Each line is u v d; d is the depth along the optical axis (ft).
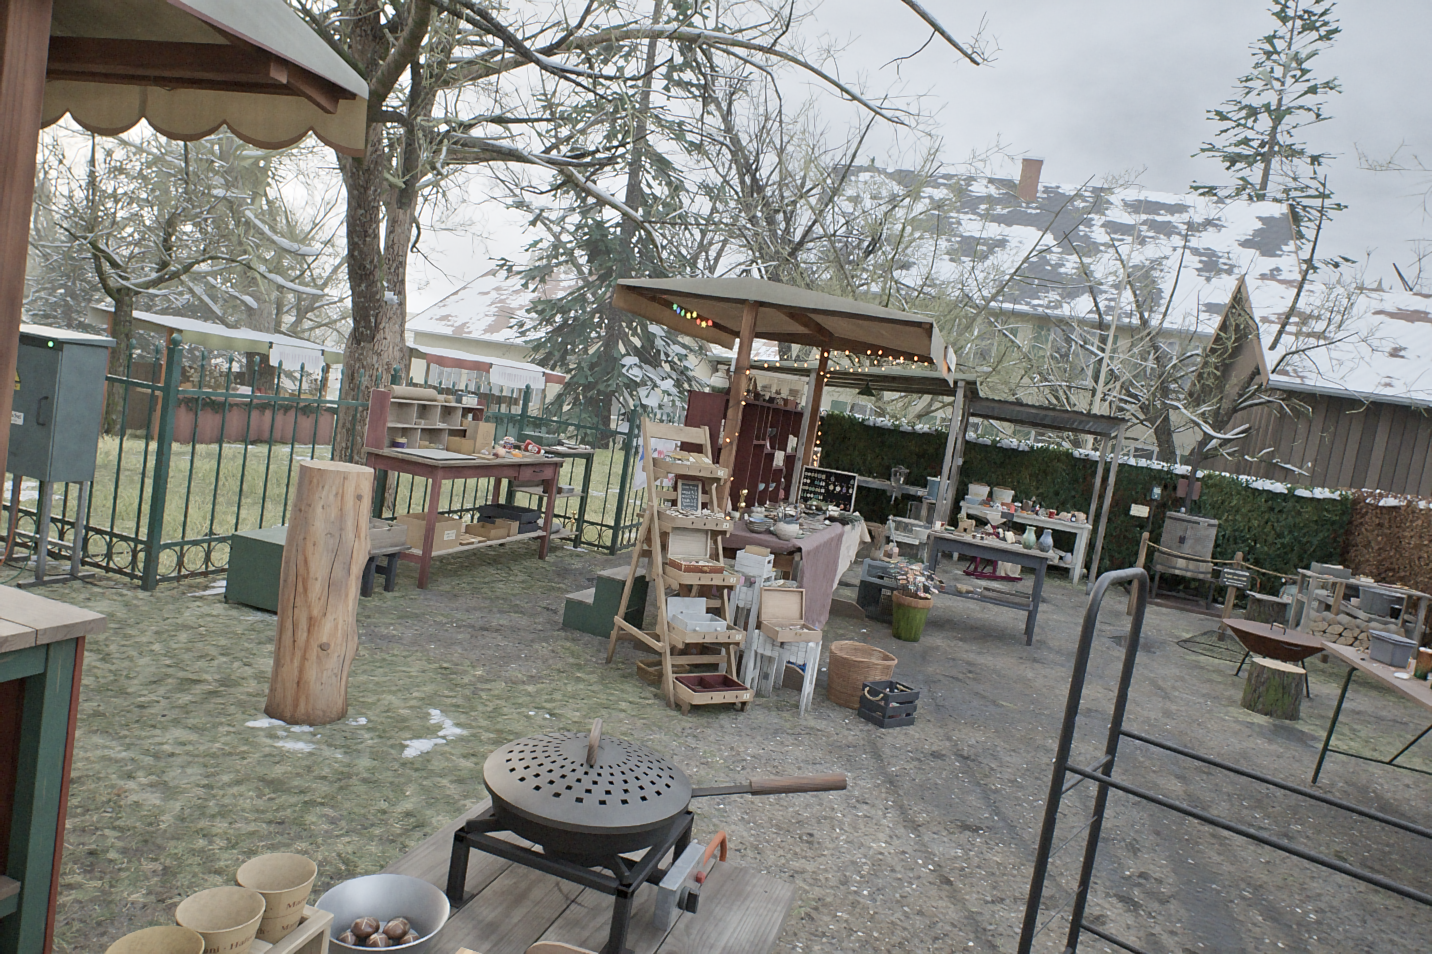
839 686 16.322
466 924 4.342
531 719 13.323
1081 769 7.176
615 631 16.396
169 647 13.804
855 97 31.141
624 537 30.626
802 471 24.089
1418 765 18.552
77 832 8.654
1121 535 39.412
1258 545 37.729
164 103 7.393
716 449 17.127
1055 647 24.407
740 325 22.862
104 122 7.624
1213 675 24.120
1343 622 26.364
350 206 24.823
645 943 4.422
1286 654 22.749
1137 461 39.112
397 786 10.605
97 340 15.810
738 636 15.212
